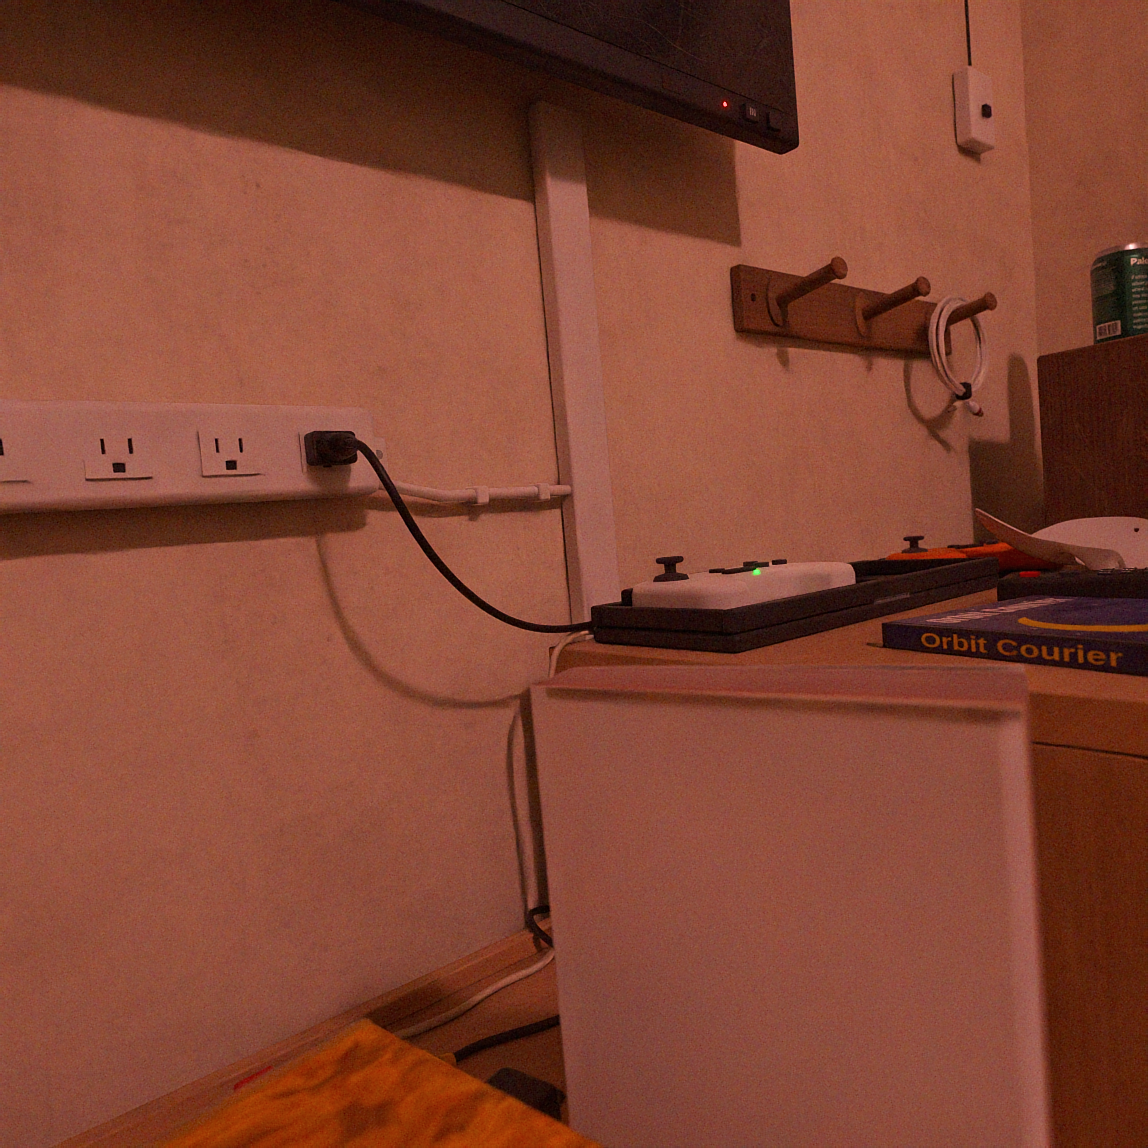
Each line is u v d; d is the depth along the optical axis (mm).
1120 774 327
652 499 732
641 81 605
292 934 528
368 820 561
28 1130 439
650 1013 280
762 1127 262
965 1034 226
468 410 614
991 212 1150
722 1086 268
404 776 578
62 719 450
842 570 596
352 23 559
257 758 515
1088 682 353
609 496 674
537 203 649
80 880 455
